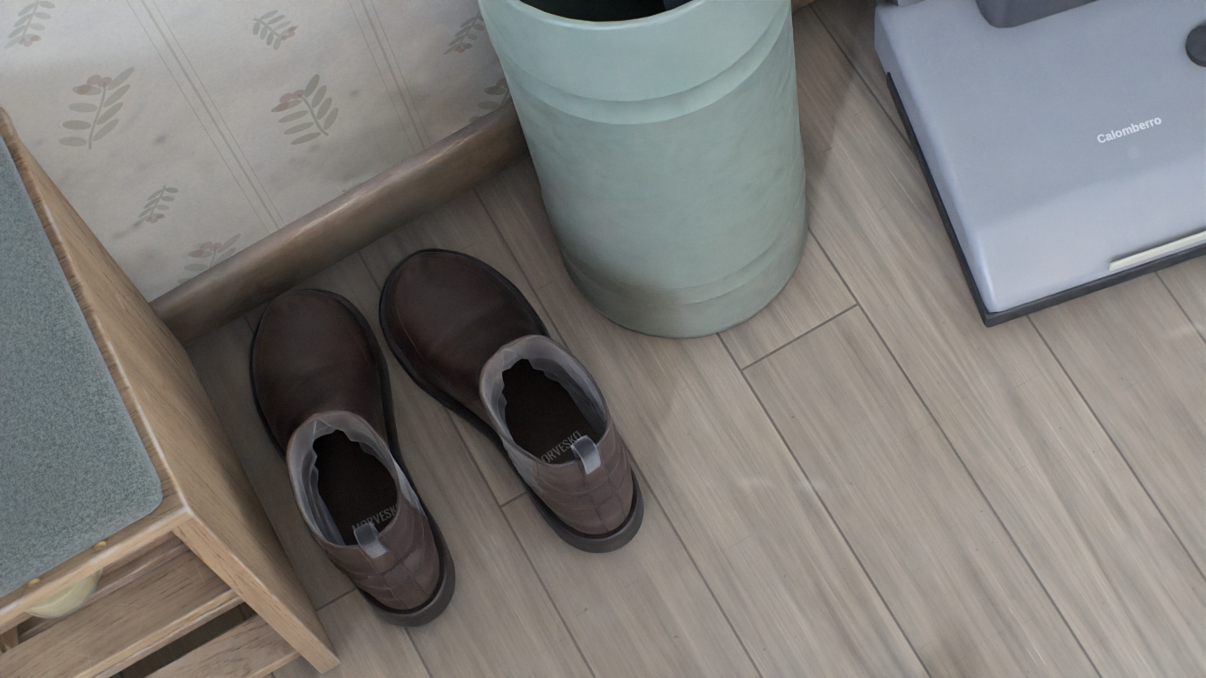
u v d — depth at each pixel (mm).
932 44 1622
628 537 1571
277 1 1402
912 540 1561
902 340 1622
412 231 1711
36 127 1378
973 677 1515
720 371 1631
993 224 1573
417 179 1665
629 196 1418
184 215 1561
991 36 1619
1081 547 1542
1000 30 1620
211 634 1600
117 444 1177
